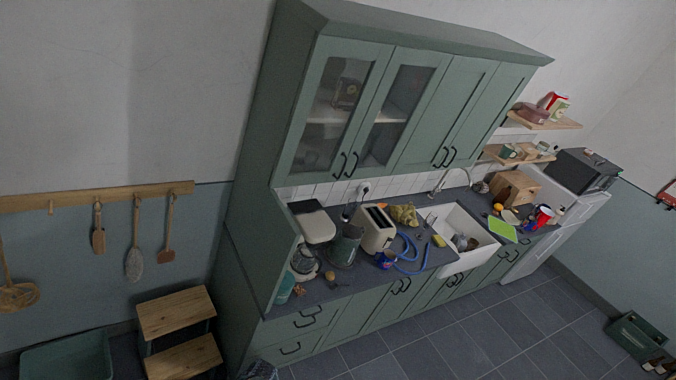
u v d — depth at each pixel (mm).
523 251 3179
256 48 1469
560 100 2637
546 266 4043
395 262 2141
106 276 1907
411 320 2948
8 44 1097
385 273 2047
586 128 3577
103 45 1213
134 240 1755
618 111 3486
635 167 3404
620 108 3473
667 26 2952
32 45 1125
